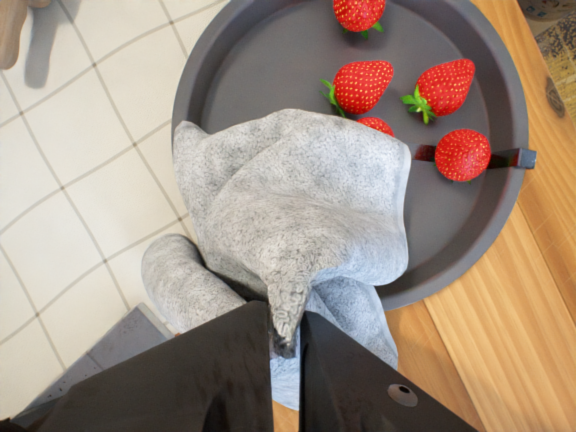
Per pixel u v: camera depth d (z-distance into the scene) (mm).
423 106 243
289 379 122
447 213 266
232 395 62
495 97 254
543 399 270
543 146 267
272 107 262
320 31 262
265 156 191
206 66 246
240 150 211
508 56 241
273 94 262
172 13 264
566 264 268
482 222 250
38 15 264
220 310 125
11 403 270
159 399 56
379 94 237
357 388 72
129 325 254
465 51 259
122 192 267
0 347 269
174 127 239
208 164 211
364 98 232
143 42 265
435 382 270
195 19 264
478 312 269
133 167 266
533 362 270
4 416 270
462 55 263
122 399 54
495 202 248
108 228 267
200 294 143
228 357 72
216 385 63
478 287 269
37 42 265
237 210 151
